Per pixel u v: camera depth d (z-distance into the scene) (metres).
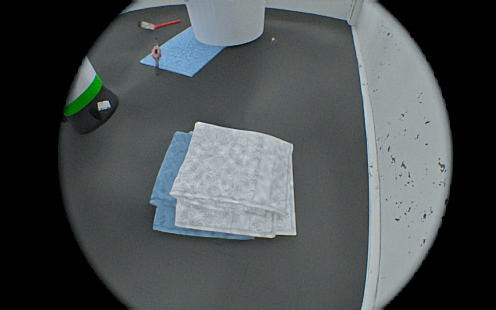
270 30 0.635
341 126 0.390
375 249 0.260
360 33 0.596
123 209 0.294
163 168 0.294
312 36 0.614
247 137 0.314
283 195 0.294
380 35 0.412
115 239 0.267
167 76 0.489
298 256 0.260
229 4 0.448
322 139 0.371
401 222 0.225
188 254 0.261
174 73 0.495
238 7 0.462
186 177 0.275
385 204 0.277
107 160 0.346
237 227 0.256
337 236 0.274
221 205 0.259
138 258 0.254
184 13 0.761
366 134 0.381
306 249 0.265
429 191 0.186
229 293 0.234
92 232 0.270
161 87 0.463
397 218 0.237
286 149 0.339
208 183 0.271
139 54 0.567
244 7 0.469
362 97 0.442
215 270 0.250
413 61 0.257
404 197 0.234
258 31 0.574
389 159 0.297
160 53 0.531
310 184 0.320
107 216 0.287
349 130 0.384
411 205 0.215
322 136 0.375
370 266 0.248
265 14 0.725
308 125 0.391
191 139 0.311
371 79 0.443
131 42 0.627
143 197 0.307
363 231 0.276
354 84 0.469
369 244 0.266
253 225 0.259
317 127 0.388
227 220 0.258
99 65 0.553
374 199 0.304
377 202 0.301
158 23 0.713
